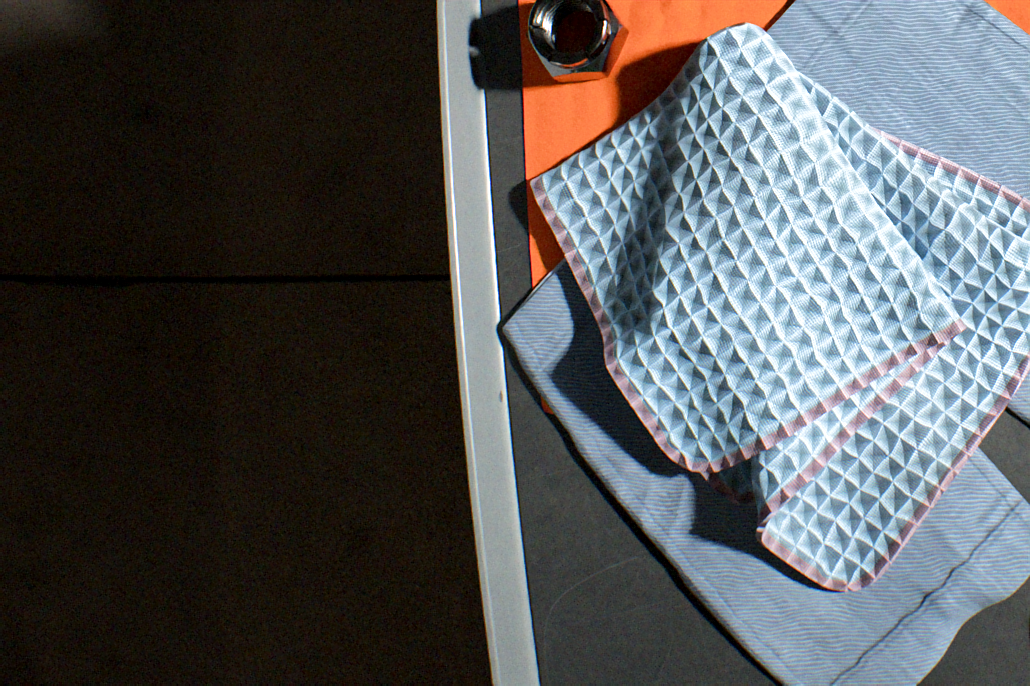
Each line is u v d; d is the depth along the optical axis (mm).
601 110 458
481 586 380
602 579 417
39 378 1212
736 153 423
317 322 1240
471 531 1192
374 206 1273
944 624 407
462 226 419
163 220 1262
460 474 1206
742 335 409
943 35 464
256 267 1252
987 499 422
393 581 1175
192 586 1163
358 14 1324
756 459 407
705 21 467
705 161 426
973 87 459
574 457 427
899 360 420
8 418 1198
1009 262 422
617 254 434
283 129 1291
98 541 1170
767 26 467
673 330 411
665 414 415
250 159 1281
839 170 426
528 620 413
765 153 422
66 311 1232
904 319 420
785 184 420
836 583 413
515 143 455
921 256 430
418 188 1279
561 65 434
